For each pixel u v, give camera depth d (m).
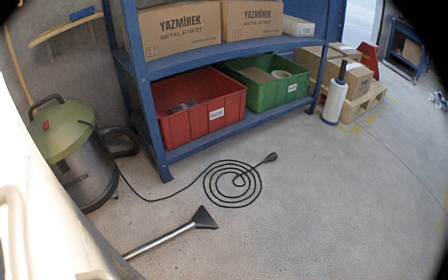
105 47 0.855
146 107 0.705
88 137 0.682
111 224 0.868
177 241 0.817
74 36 0.730
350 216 0.829
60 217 0.211
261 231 0.827
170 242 0.815
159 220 0.878
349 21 5.090
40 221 0.155
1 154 0.119
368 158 1.042
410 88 1.792
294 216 0.857
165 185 0.990
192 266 0.752
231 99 0.943
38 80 0.753
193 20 0.669
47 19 0.592
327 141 1.135
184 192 0.962
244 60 1.195
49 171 0.244
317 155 1.068
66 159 0.640
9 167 0.128
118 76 0.959
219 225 0.854
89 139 0.702
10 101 0.162
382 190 0.897
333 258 0.722
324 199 0.898
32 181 0.169
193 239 0.821
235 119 1.038
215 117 0.964
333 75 1.178
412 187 0.885
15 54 0.594
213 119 0.966
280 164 1.039
